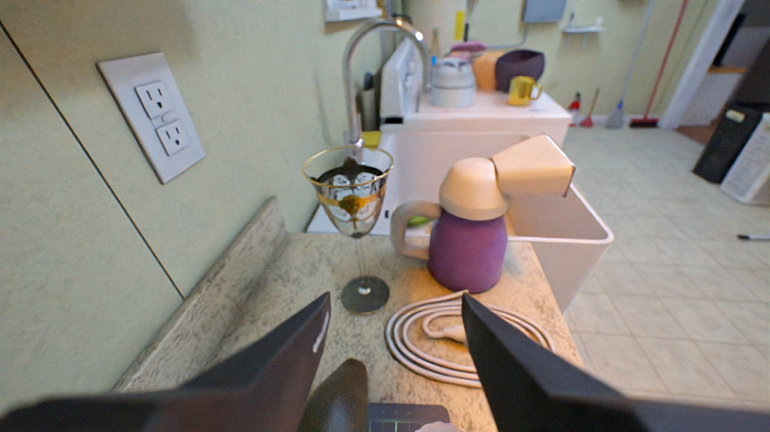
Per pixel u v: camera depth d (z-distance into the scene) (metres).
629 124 3.398
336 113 0.896
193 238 0.344
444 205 0.371
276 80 0.527
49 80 0.208
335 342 0.362
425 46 0.632
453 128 1.057
